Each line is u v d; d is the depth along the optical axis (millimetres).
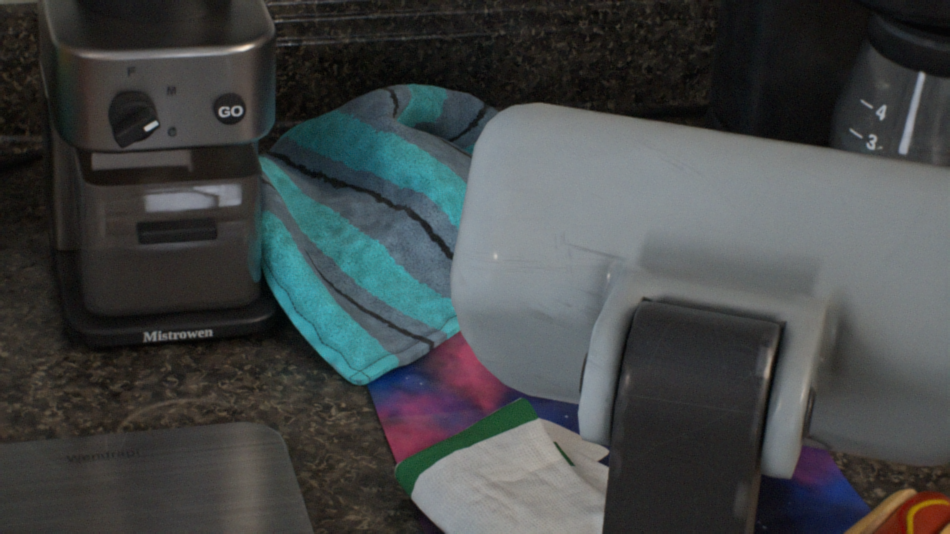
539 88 1388
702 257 347
